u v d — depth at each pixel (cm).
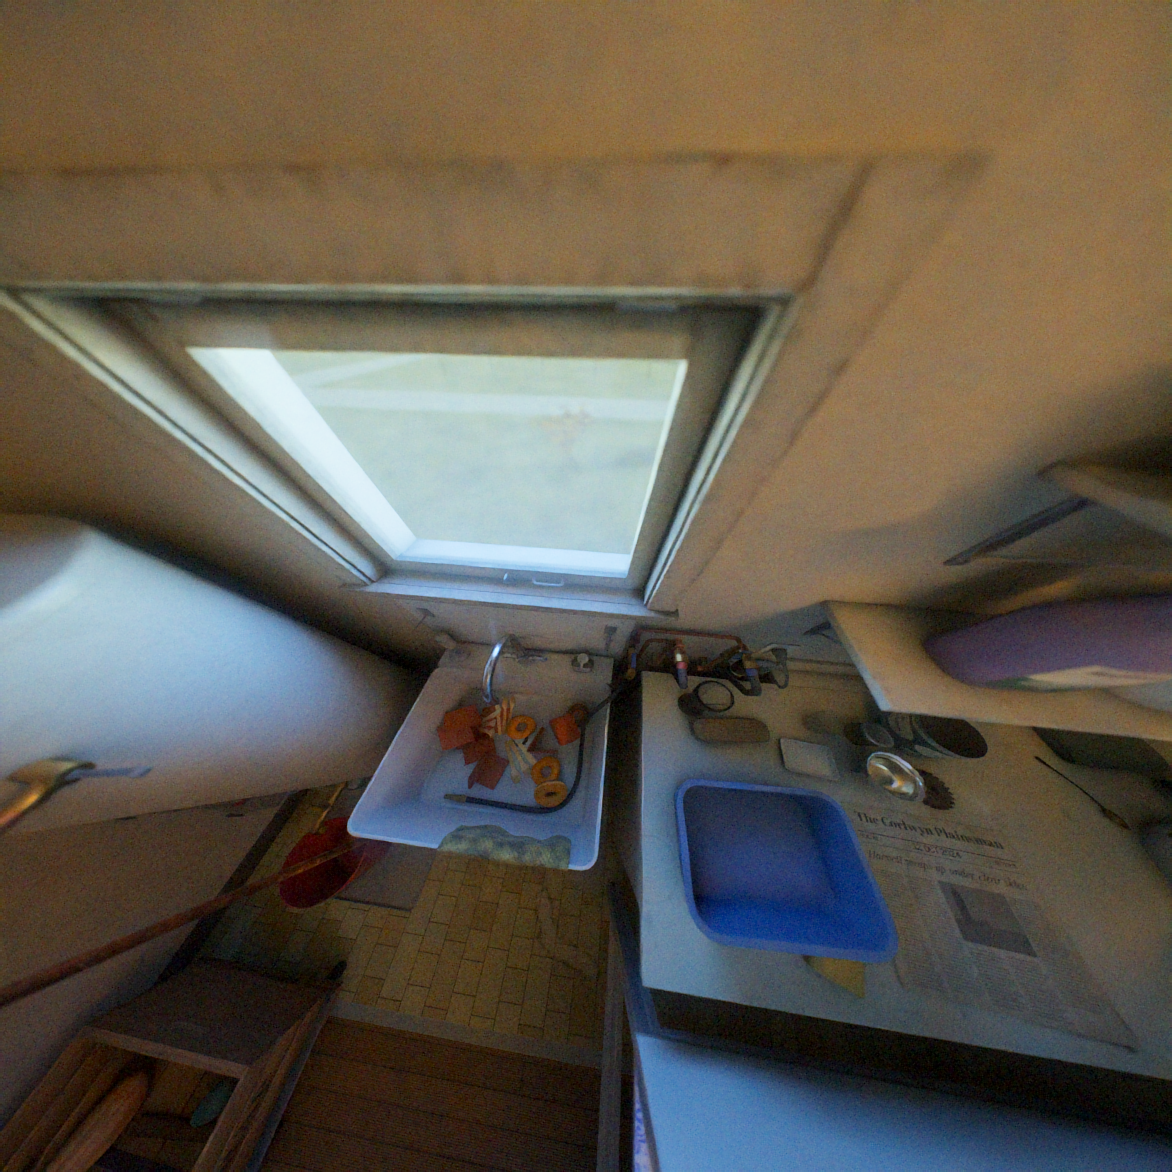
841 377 24.1
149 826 83.7
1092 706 40.2
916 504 34.1
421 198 17.4
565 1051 86.5
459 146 16.5
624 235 17.8
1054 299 19.1
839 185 15.5
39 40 15.1
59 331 27.3
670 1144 36.8
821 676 88.5
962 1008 46.9
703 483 34.6
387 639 115.7
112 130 17.2
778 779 69.2
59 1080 66.6
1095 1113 48.4
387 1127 78.3
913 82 13.7
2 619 30.6
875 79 13.7
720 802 65.7
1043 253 17.5
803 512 36.9
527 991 94.0
